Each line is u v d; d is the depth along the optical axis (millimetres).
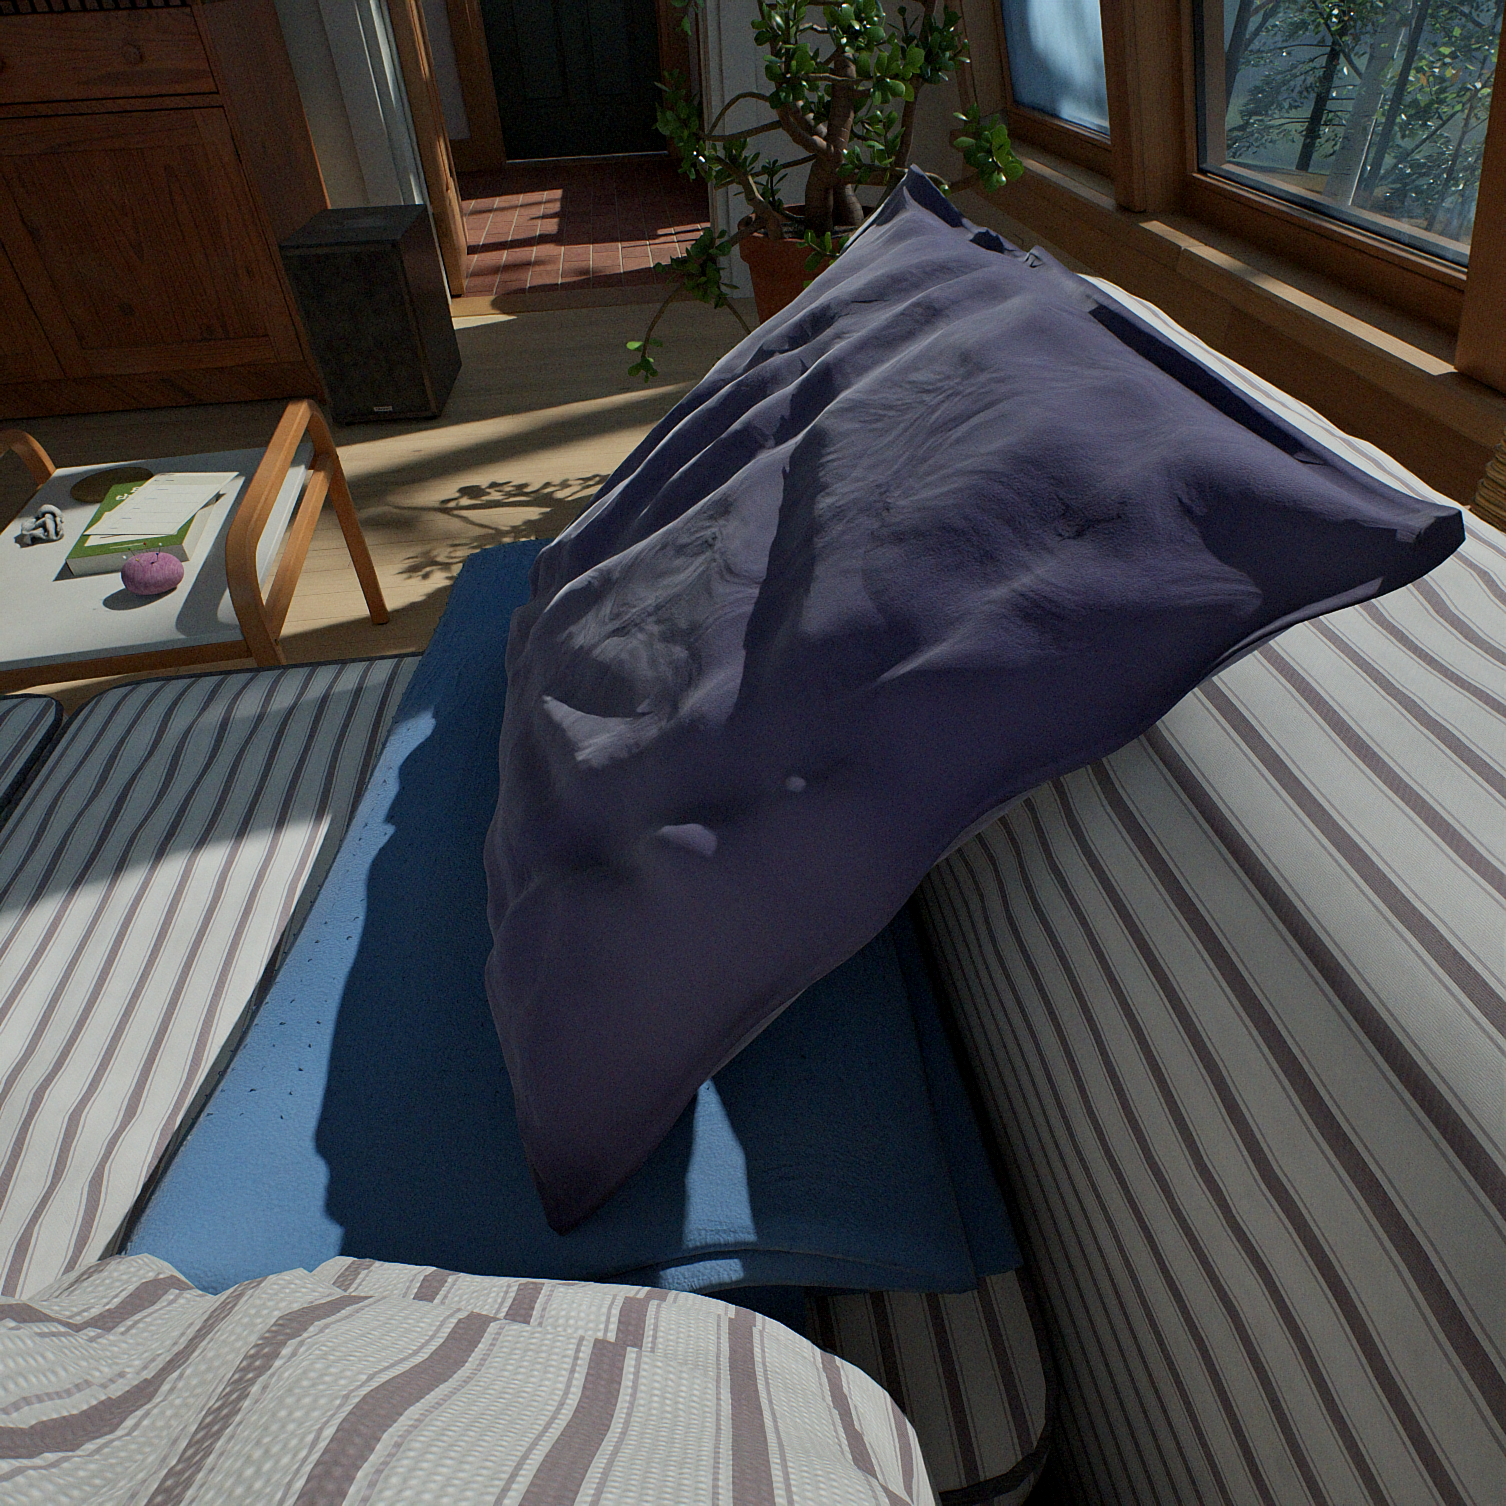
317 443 1389
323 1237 375
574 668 433
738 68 2592
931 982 513
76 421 2350
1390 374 1140
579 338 2712
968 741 283
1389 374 1141
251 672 795
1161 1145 296
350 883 524
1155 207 1732
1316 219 1389
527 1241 373
